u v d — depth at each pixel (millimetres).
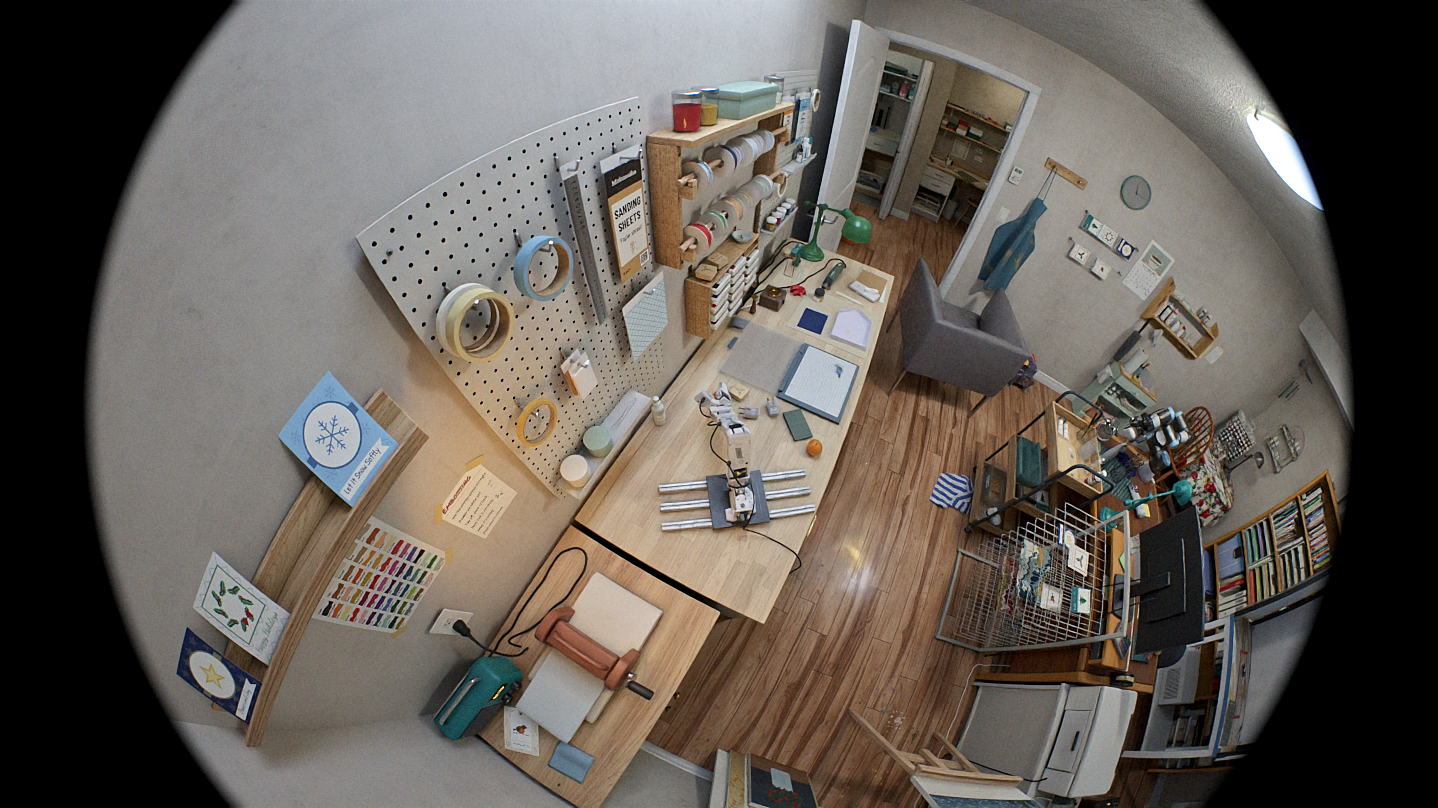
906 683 1356
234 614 125
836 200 1891
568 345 659
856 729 1240
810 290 1570
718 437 1146
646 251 722
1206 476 1179
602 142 479
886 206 3652
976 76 2587
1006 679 1102
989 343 1700
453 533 558
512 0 215
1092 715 551
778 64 845
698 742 1219
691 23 476
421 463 449
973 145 3320
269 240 148
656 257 832
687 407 1203
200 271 85
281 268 173
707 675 1411
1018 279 2071
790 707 1323
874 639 1501
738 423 909
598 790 555
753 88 654
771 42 739
